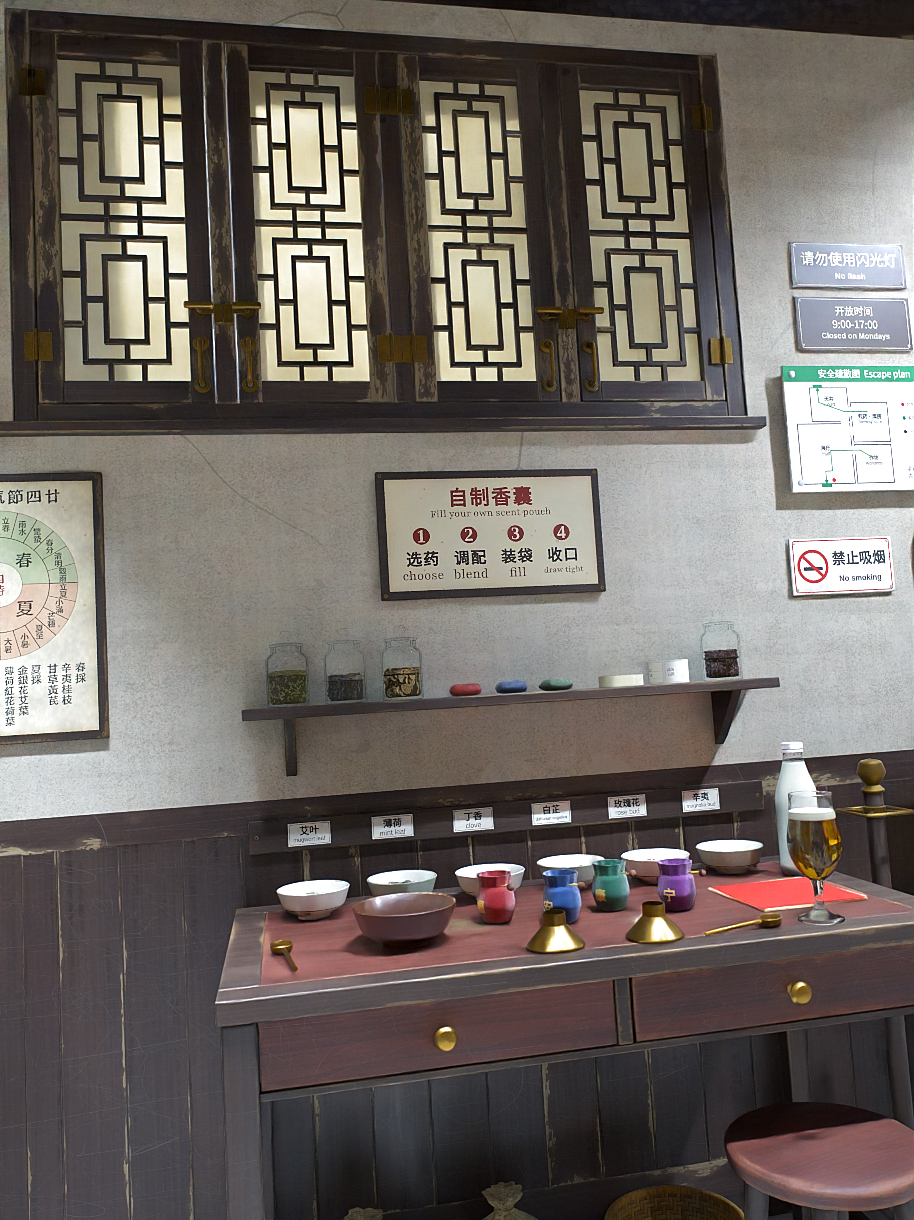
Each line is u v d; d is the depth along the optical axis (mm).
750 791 2181
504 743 2103
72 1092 1883
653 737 2165
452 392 2165
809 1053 2163
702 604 2217
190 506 2029
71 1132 1876
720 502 2249
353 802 2032
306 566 2061
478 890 1715
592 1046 1452
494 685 2111
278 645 2035
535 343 2217
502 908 1686
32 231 2029
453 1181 1997
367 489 2100
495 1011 1431
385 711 1932
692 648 2202
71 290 2054
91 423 1979
